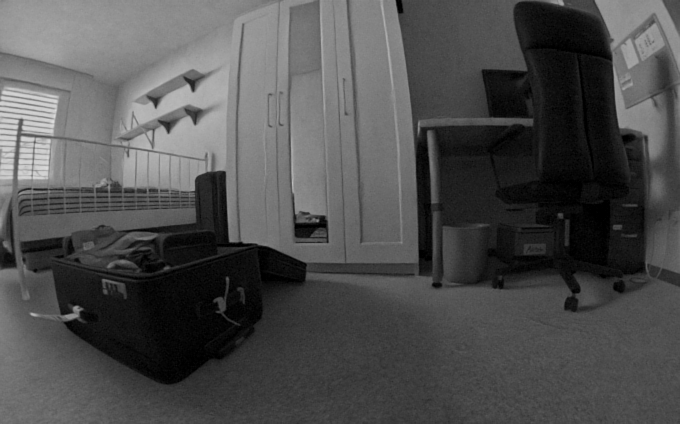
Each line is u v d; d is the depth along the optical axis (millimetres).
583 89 580
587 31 477
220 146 2223
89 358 468
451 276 1154
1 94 1099
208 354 560
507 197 1006
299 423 380
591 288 776
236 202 1588
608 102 534
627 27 523
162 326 442
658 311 411
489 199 1620
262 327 790
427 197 1661
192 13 1843
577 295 749
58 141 2004
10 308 580
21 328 475
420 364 545
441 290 1063
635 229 742
